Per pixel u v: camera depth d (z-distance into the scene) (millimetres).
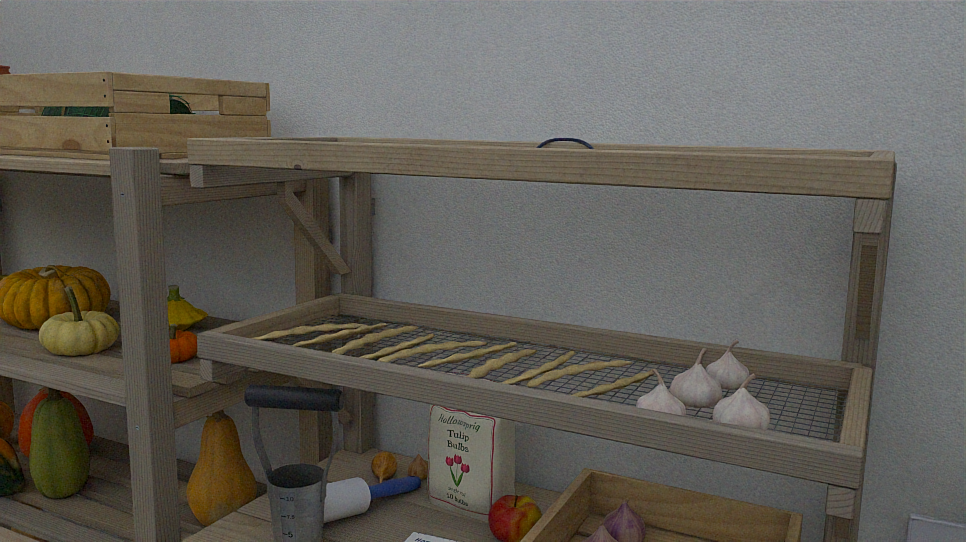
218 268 1553
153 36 1540
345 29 1334
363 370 944
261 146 964
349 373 954
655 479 1199
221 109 1250
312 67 1377
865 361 985
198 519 1365
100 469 1599
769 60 1038
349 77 1345
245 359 1030
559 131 1186
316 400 996
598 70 1145
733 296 1105
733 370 946
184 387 1141
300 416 1425
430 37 1263
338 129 1371
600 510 1155
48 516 1408
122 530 1368
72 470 1454
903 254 1000
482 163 830
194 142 1014
